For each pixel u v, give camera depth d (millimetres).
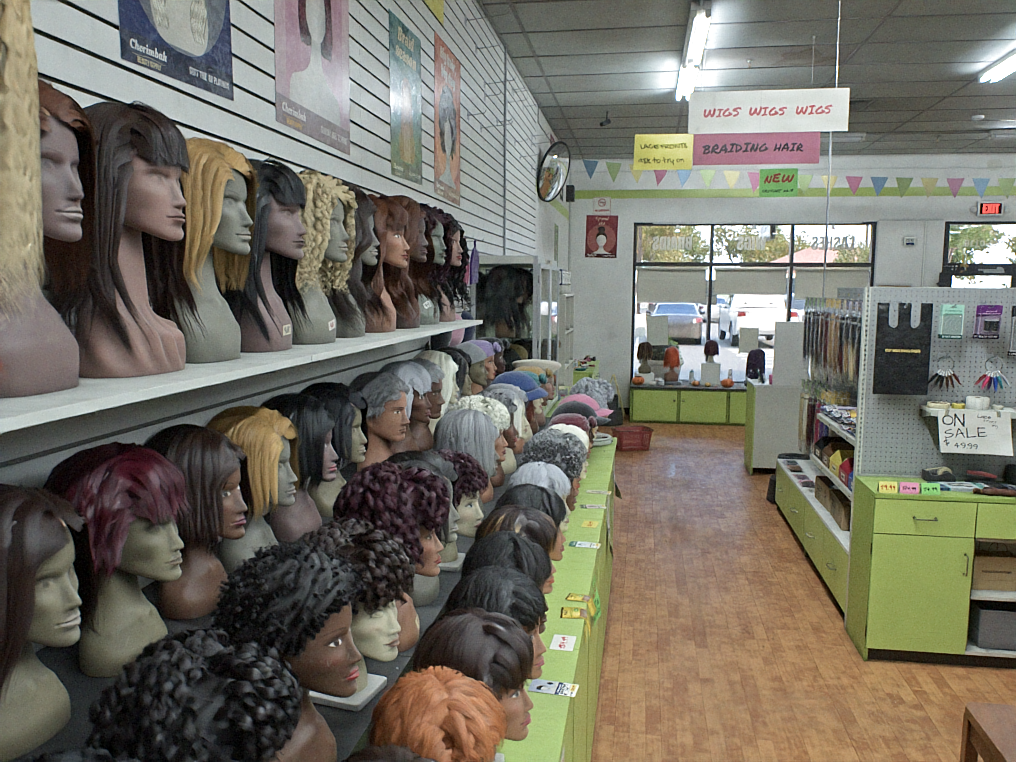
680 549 5762
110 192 1318
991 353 4116
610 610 4668
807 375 7853
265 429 1866
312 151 2674
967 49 6080
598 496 3643
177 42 1885
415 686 1255
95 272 1329
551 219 9525
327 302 2228
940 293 4123
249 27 2228
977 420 4003
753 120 4747
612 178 10696
